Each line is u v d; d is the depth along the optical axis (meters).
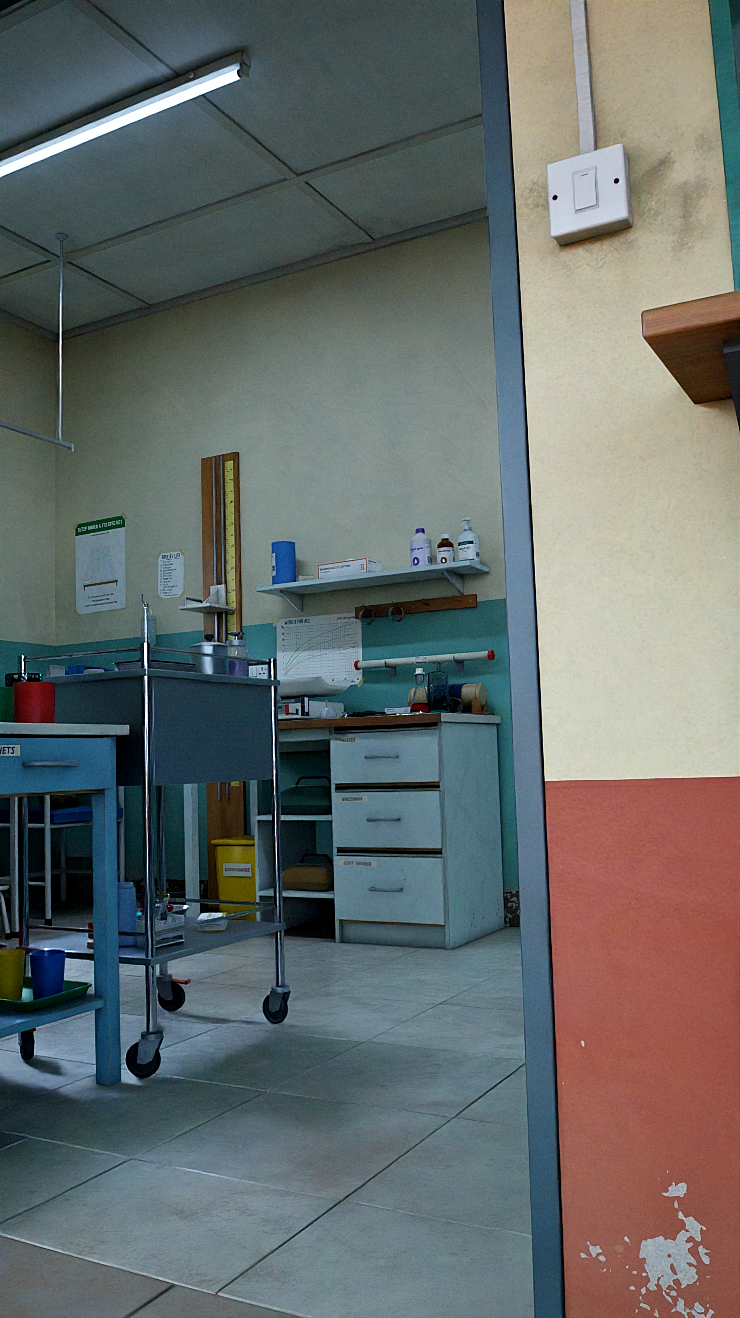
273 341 4.774
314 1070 2.245
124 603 5.074
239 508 4.788
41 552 5.243
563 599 1.144
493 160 1.216
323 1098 2.055
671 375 1.104
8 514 5.070
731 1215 1.016
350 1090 2.100
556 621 1.146
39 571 5.222
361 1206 1.543
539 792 1.137
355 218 4.353
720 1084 1.031
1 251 4.513
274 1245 1.423
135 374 5.155
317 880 3.937
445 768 3.671
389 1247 1.407
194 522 4.915
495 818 4.033
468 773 3.841
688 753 1.069
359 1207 1.540
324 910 4.443
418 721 3.679
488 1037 2.465
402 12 3.119
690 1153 1.039
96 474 5.229
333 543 4.548
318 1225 1.482
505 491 1.180
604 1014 1.091
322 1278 1.325
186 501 4.946
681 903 1.062
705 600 1.072
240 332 4.867
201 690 2.468
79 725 2.145
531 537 1.164
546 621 1.151
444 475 4.319
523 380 1.181
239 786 4.663
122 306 5.121
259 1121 1.931
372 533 4.460
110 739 2.228
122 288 4.924
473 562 4.050
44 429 5.318
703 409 1.086
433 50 3.300
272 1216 1.517
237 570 4.750
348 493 4.530
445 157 3.917
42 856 5.098
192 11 3.082
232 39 3.215
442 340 4.367
